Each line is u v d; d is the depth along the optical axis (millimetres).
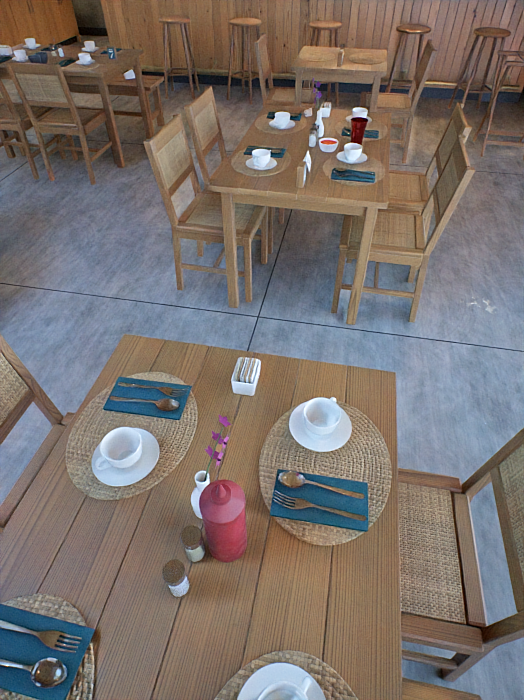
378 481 982
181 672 741
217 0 5146
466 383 2176
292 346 2356
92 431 1074
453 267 2874
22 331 2434
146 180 3772
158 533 905
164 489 973
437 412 2051
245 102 5269
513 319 2514
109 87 4224
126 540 895
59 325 2470
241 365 1148
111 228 3211
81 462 1013
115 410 1110
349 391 1170
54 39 6917
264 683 715
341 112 2747
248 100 5323
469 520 1230
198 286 2725
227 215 2156
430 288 2716
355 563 864
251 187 2015
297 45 5303
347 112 2775
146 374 1205
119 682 731
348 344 2368
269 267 2870
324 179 2075
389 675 739
